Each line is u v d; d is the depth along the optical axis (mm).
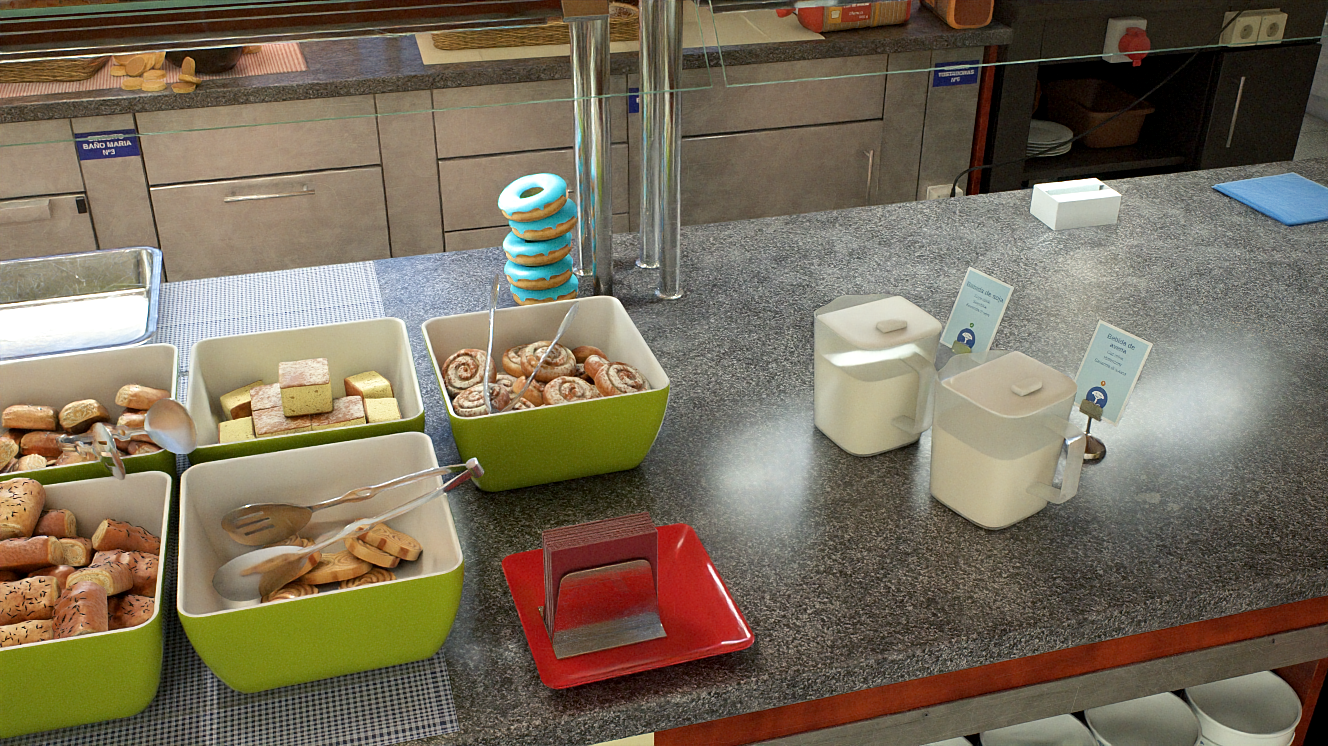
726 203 3399
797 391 1706
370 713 1198
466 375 1565
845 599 1344
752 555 1406
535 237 1841
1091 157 3792
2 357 1768
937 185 3562
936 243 2116
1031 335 1844
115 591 1189
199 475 1338
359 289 1957
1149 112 3803
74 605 1133
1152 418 1653
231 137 2987
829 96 3347
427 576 1180
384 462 1392
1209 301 1939
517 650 1275
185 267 3089
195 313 1888
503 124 3147
